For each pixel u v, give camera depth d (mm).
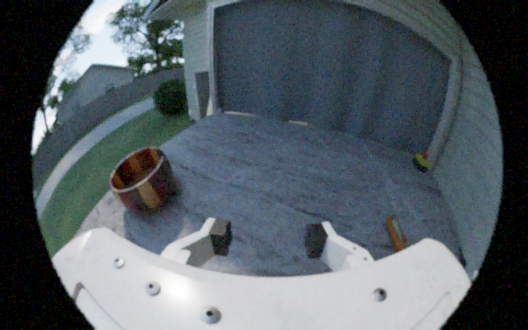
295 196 328
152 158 333
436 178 624
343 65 448
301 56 497
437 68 222
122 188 257
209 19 430
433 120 369
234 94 698
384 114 501
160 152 312
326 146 511
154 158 333
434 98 315
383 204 301
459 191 330
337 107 557
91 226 166
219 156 437
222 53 566
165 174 275
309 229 83
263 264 208
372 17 268
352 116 567
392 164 446
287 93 605
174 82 2999
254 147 483
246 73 615
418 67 288
